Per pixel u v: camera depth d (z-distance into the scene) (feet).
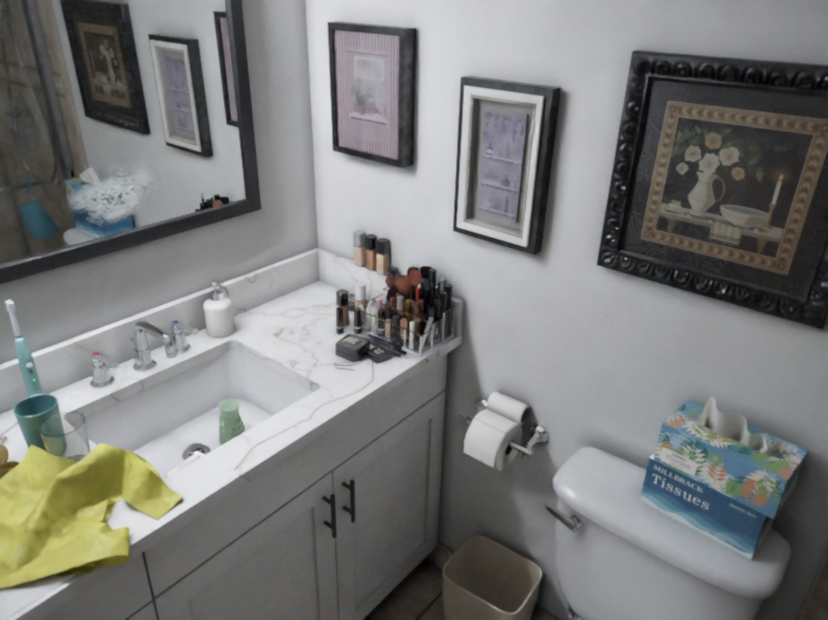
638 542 4.370
